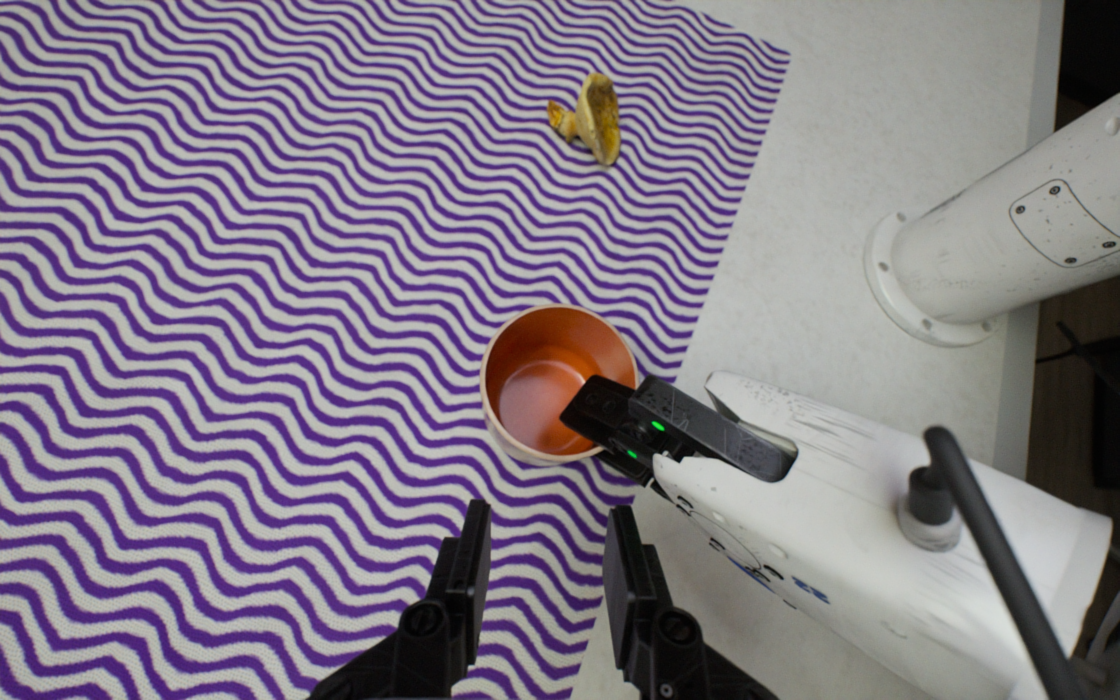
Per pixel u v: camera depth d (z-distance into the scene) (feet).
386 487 0.873
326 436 0.881
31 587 0.753
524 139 1.132
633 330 1.036
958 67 1.450
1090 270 0.853
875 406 1.078
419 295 0.985
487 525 0.457
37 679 0.723
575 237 1.079
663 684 0.311
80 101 0.991
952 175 1.318
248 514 0.826
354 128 1.071
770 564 0.433
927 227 1.072
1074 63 5.510
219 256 0.944
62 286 0.885
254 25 1.107
